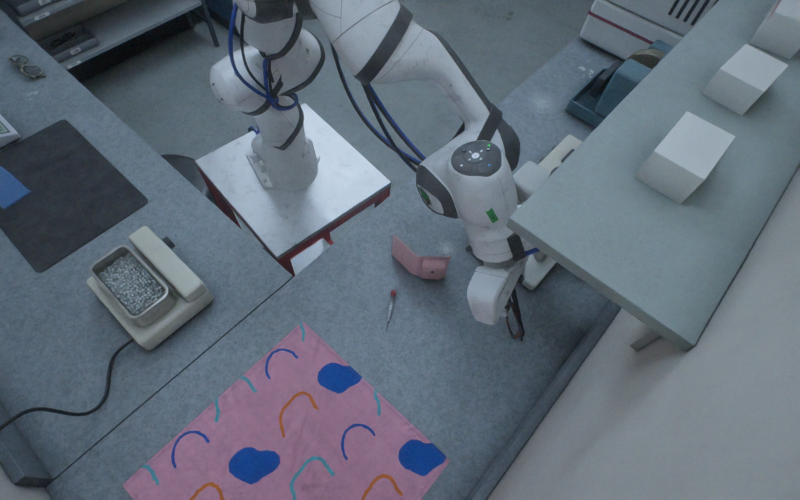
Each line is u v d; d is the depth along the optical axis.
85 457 0.865
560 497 0.464
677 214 0.511
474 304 0.721
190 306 0.971
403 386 0.957
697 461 0.287
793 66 0.656
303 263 1.835
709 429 0.302
